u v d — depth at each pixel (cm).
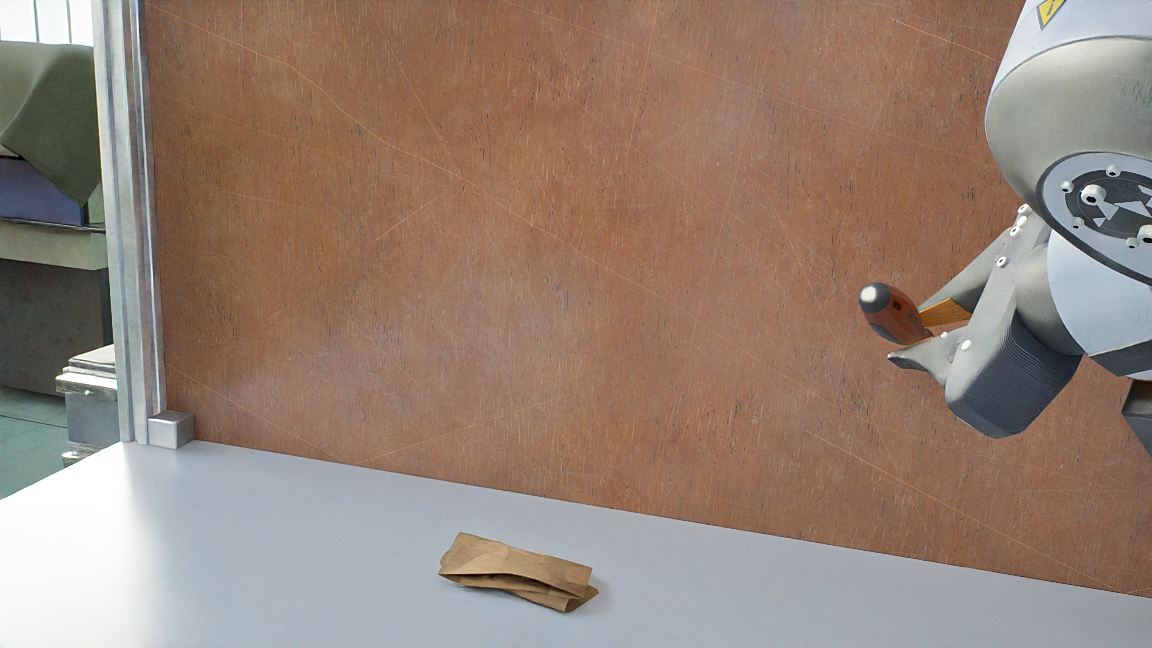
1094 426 83.8
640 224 89.6
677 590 81.9
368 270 98.1
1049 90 25.0
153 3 96.9
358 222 97.0
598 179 89.6
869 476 90.0
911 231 83.6
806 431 90.5
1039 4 26.5
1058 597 85.1
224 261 102.2
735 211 87.1
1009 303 40.6
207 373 106.3
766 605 80.3
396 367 100.0
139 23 96.5
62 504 90.4
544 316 94.4
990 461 86.8
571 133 89.2
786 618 78.5
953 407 41.4
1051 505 86.4
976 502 88.0
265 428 106.1
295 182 97.7
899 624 78.7
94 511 89.4
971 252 82.8
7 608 72.5
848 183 84.0
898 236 84.0
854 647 74.8
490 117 90.8
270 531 87.7
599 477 97.2
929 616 80.3
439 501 96.6
